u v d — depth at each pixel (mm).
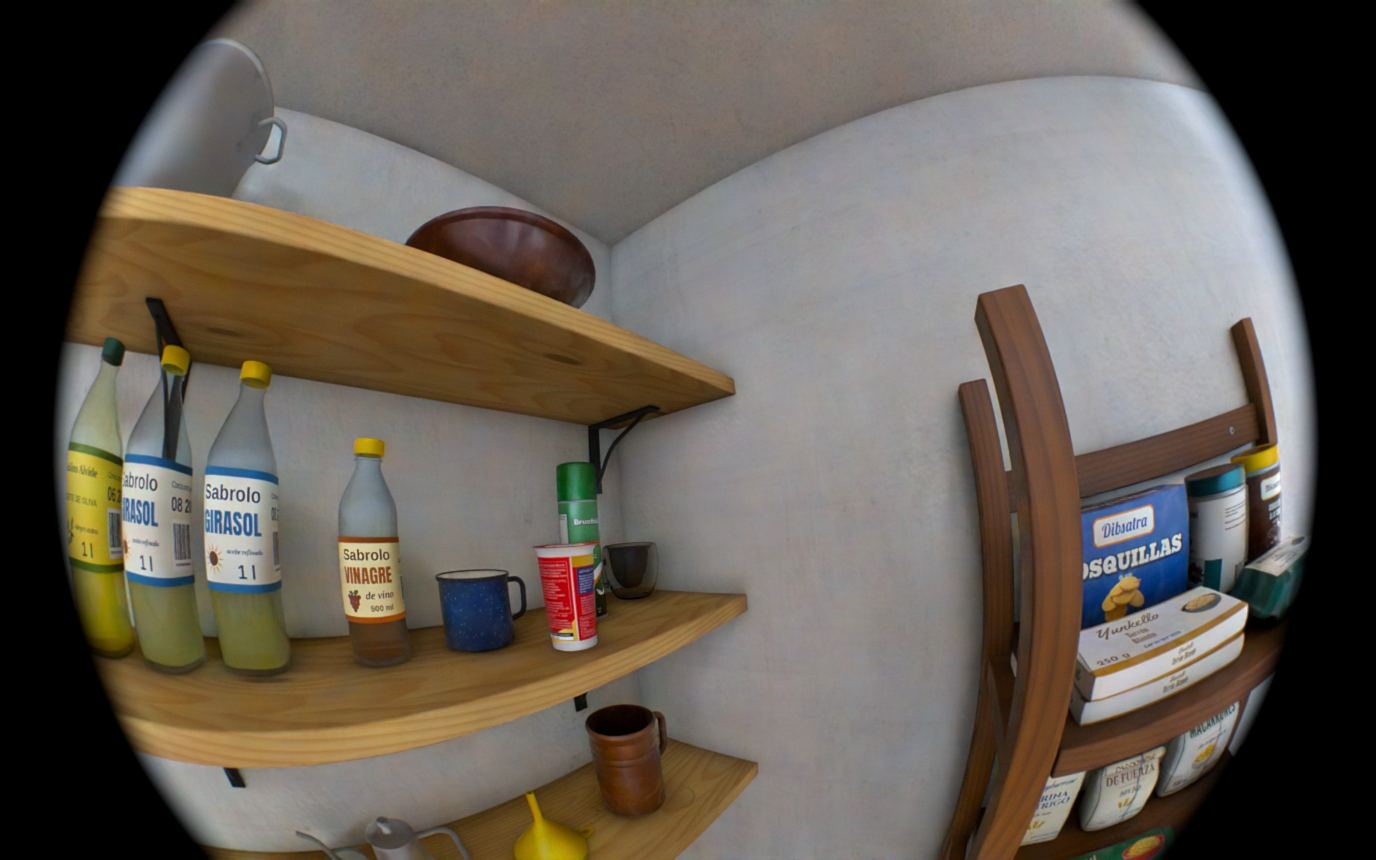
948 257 404
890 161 450
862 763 393
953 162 385
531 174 574
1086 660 131
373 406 386
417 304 247
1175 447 182
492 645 324
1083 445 288
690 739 575
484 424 525
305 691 147
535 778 426
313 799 154
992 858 91
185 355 119
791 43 342
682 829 338
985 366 376
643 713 470
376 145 365
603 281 801
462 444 490
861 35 304
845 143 497
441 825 273
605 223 754
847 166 496
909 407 436
